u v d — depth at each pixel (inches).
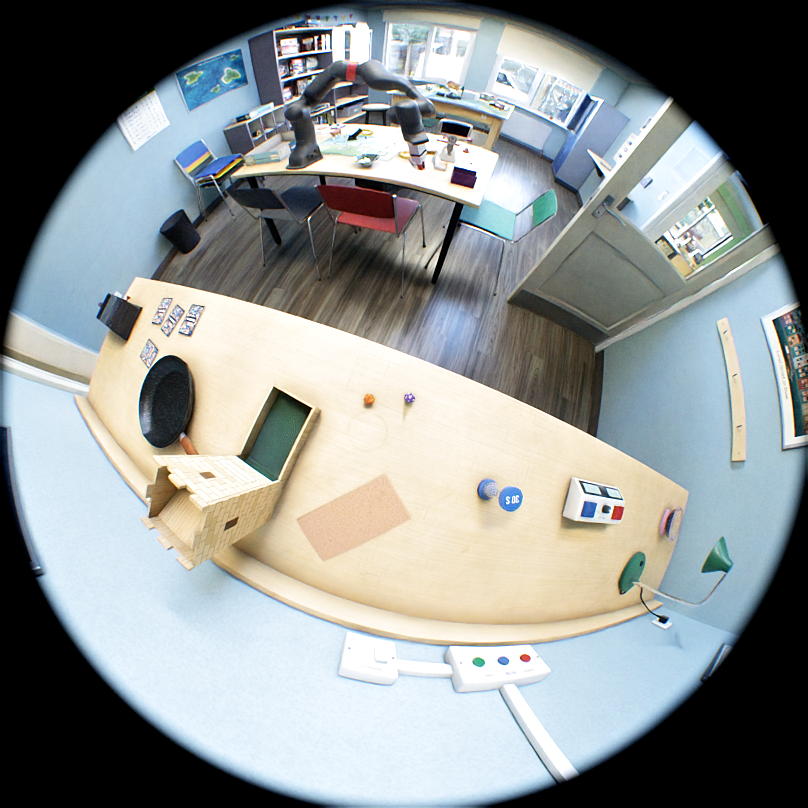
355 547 15.86
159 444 14.19
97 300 27.42
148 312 16.73
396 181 30.18
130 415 14.85
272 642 8.09
